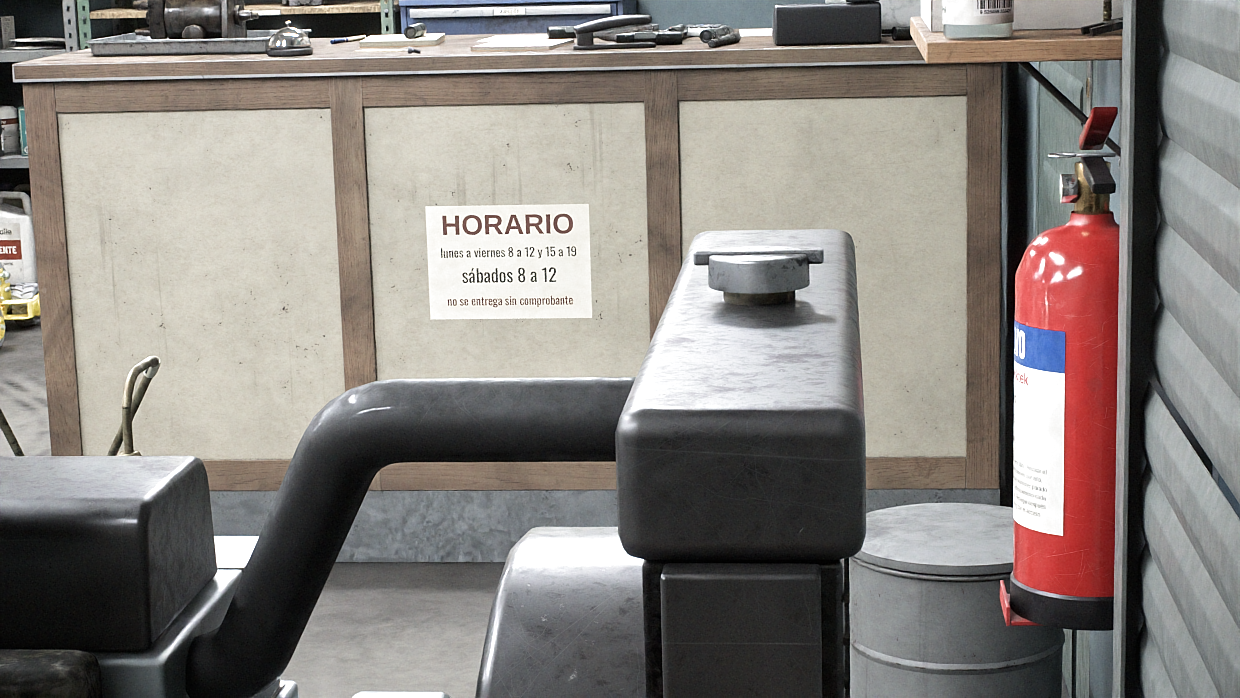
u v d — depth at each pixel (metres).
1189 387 1.848
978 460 4.114
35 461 1.307
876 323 4.089
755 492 0.985
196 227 4.173
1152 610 2.014
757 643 0.987
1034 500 2.191
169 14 4.289
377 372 4.194
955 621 2.681
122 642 1.209
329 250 4.158
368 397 1.146
